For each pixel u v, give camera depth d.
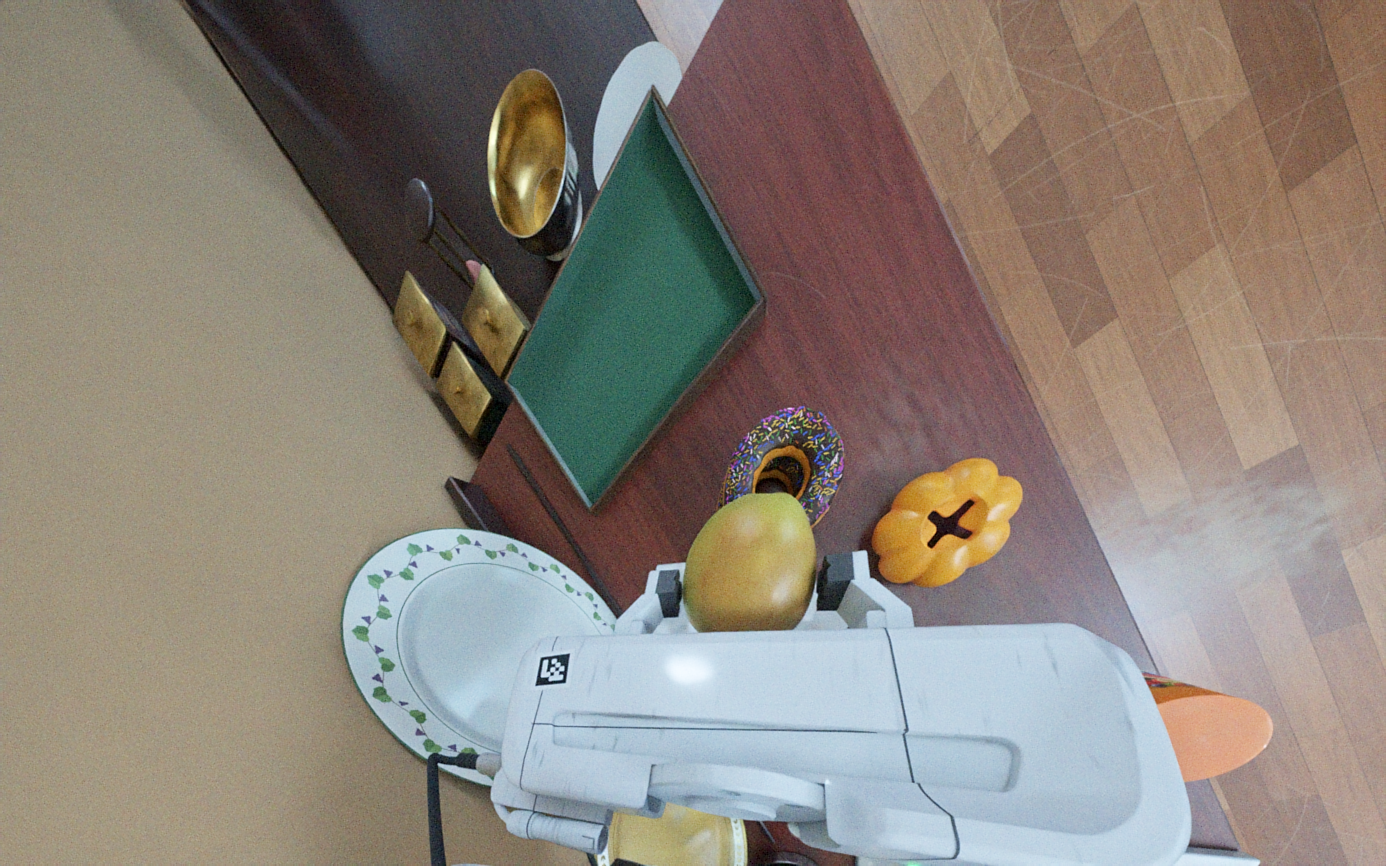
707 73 0.253
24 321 0.203
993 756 0.084
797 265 0.272
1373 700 0.742
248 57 0.489
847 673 0.100
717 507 0.340
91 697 0.159
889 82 0.686
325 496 0.305
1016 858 0.067
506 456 0.431
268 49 0.475
